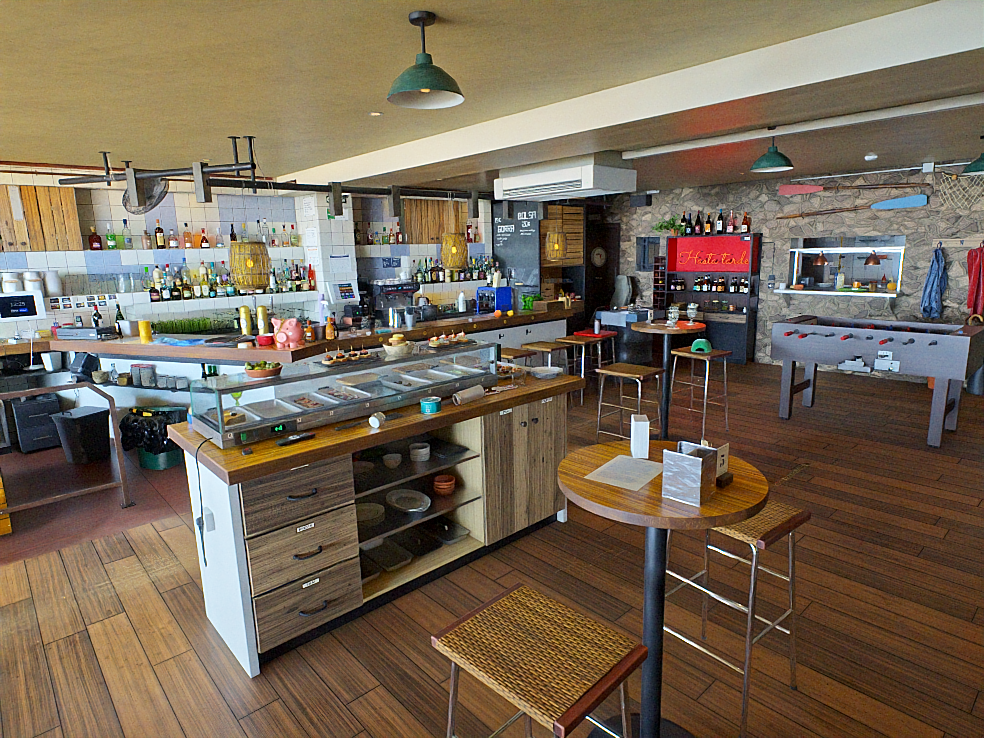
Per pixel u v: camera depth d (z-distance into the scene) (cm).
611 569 314.5
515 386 324.7
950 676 231.7
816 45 253.7
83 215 574.7
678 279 912.7
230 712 223.1
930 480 418.4
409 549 312.3
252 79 297.5
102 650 260.4
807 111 313.5
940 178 656.0
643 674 186.4
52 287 536.3
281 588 242.9
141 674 244.7
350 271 710.6
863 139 496.9
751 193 811.8
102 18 217.0
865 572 305.3
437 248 812.1
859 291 716.4
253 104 347.1
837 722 211.1
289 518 241.0
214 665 249.0
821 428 539.9
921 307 681.5
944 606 275.6
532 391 316.9
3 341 531.3
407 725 214.8
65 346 524.3
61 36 233.4
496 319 606.5
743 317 816.1
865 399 633.2
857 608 275.8
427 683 235.4
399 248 770.7
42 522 389.1
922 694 222.9
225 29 230.7
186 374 495.8
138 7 208.3
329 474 250.8
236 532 228.7
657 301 931.0
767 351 828.3
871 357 503.0
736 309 851.2
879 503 384.3
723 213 845.4
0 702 231.3
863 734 205.7
